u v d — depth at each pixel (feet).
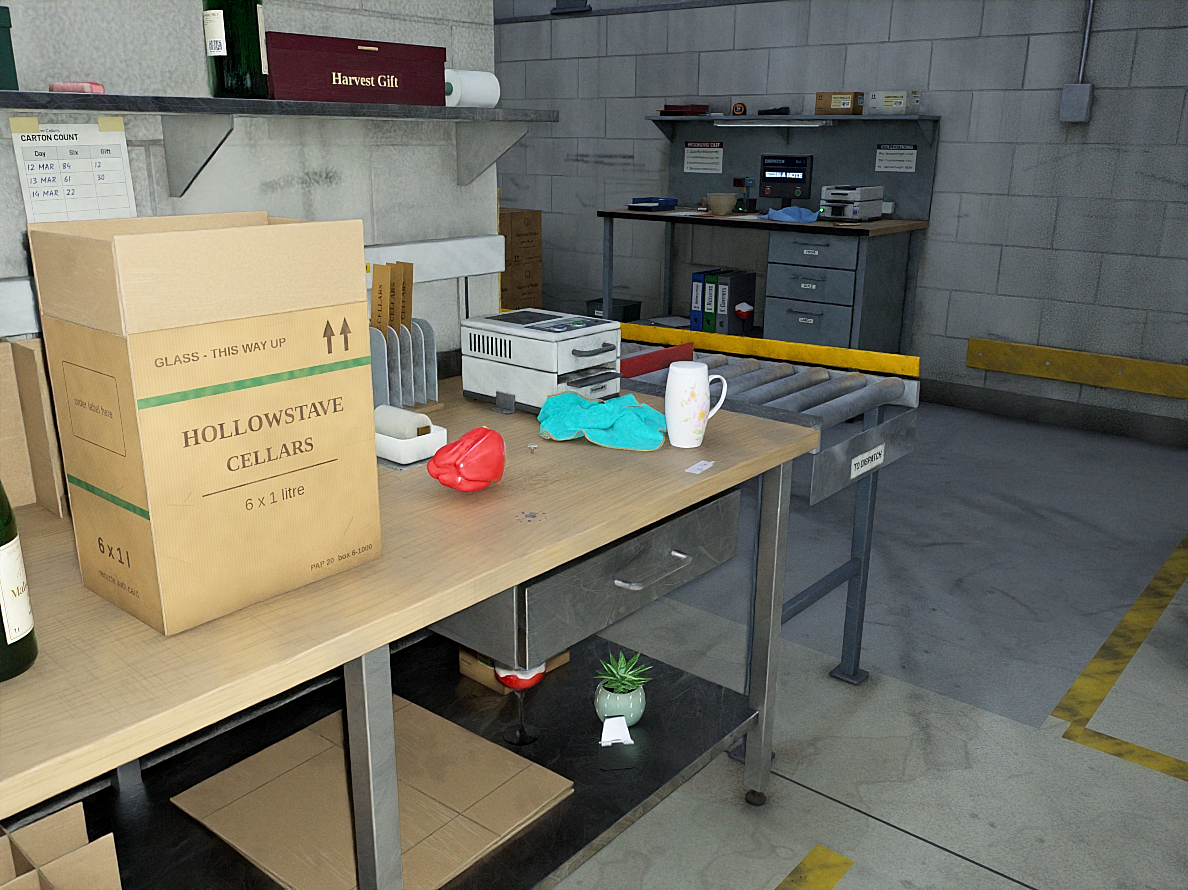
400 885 4.221
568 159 21.206
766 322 16.537
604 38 19.939
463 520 4.625
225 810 5.539
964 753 7.446
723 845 6.454
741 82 18.248
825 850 6.418
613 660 6.589
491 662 6.788
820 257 15.662
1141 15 14.086
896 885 6.123
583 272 21.638
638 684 6.409
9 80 4.338
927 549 11.138
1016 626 9.397
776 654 6.550
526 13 21.050
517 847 5.342
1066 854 6.404
